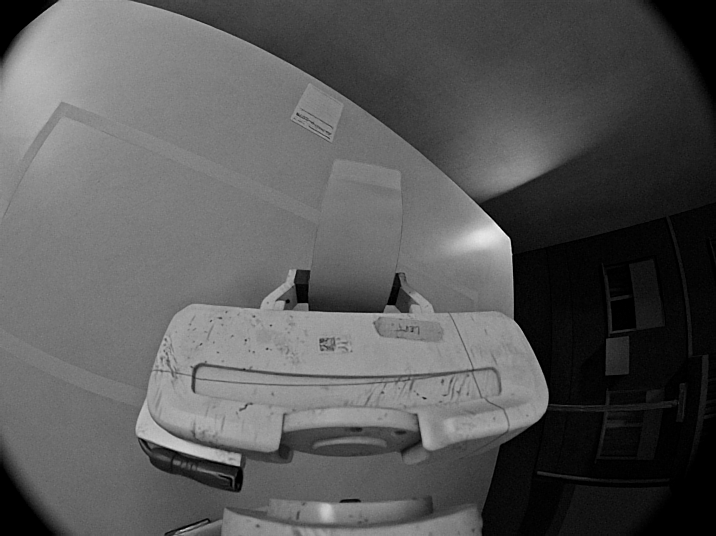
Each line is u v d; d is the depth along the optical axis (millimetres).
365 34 539
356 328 124
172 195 318
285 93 470
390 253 143
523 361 103
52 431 138
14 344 132
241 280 363
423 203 670
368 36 544
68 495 109
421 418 87
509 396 91
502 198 1111
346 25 518
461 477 590
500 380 100
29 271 167
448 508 65
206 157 356
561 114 589
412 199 644
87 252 231
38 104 160
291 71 491
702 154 295
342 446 85
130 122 280
